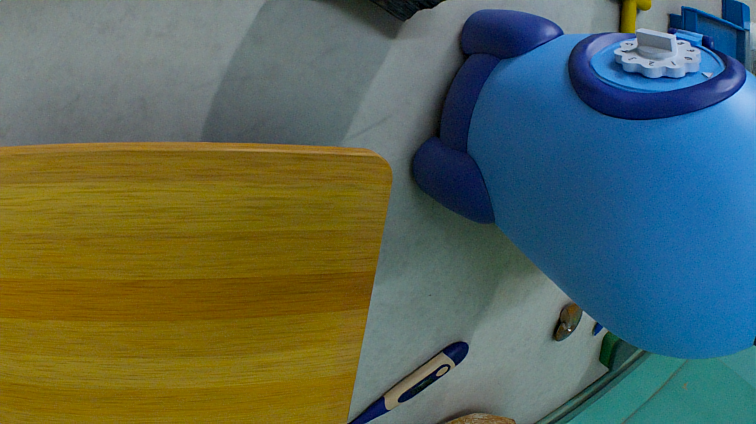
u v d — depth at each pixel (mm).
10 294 118
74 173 117
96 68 155
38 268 121
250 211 148
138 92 169
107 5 146
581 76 137
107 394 151
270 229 154
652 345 125
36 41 136
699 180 94
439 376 307
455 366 311
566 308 350
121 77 163
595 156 124
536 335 359
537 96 155
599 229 124
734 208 87
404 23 206
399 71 215
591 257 131
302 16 185
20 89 140
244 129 196
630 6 247
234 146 140
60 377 138
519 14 185
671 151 101
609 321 138
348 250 170
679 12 290
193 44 171
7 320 120
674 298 105
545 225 152
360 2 193
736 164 87
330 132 214
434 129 237
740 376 389
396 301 274
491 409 382
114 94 164
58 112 154
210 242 147
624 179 114
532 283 325
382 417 319
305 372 187
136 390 156
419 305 284
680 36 129
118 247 133
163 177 131
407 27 207
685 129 99
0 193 105
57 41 141
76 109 158
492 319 322
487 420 327
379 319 275
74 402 145
